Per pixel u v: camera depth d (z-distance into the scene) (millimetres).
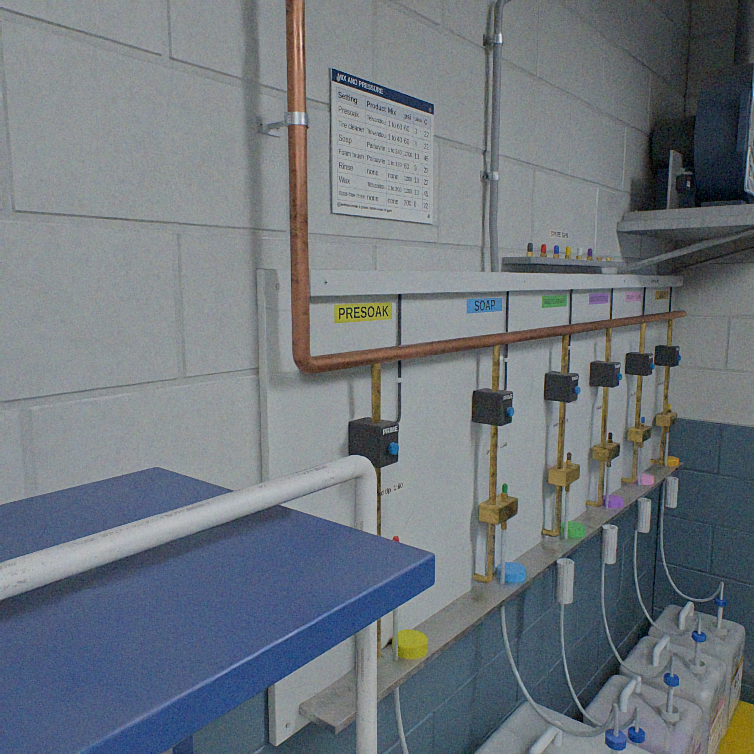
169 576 526
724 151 1909
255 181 936
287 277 974
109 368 792
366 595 500
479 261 1424
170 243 840
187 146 846
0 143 680
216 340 909
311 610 471
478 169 1386
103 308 779
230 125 894
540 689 1902
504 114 1447
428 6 1203
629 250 2129
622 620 2438
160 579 521
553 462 1777
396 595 531
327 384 1062
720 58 2347
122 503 698
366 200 1115
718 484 2514
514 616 1722
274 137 955
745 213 1822
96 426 786
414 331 1232
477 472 1464
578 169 1770
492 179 1385
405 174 1190
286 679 1053
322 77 1017
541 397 1682
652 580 2696
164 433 859
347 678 1154
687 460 2575
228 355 927
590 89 1782
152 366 836
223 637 436
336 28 1030
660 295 2363
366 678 732
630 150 2054
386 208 1157
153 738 364
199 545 587
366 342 1128
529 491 1679
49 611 470
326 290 1004
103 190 766
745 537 2475
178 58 825
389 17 1123
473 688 1584
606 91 1867
